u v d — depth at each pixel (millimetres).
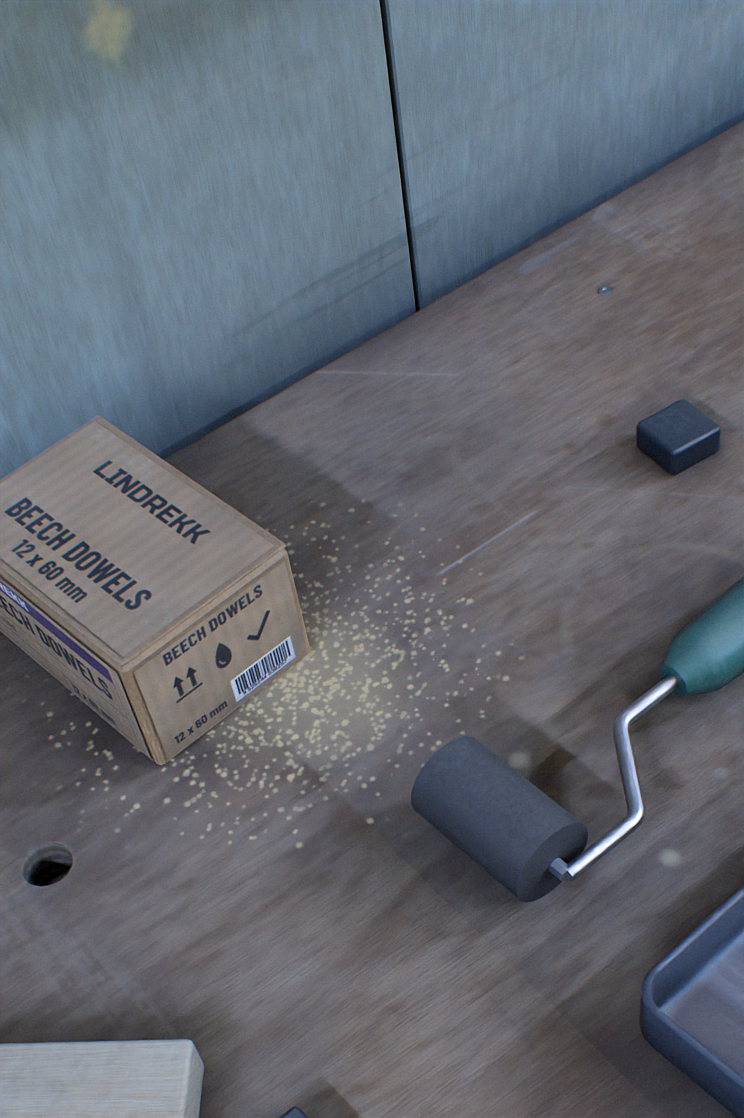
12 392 639
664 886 522
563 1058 489
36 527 577
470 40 672
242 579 550
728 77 789
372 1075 494
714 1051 479
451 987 509
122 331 654
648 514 627
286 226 673
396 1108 486
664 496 632
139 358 668
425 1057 495
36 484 592
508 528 632
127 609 545
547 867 510
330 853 547
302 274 696
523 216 760
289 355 722
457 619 606
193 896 544
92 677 564
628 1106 476
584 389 677
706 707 564
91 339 647
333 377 704
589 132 752
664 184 760
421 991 510
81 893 551
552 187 760
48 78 563
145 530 569
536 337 702
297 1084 495
